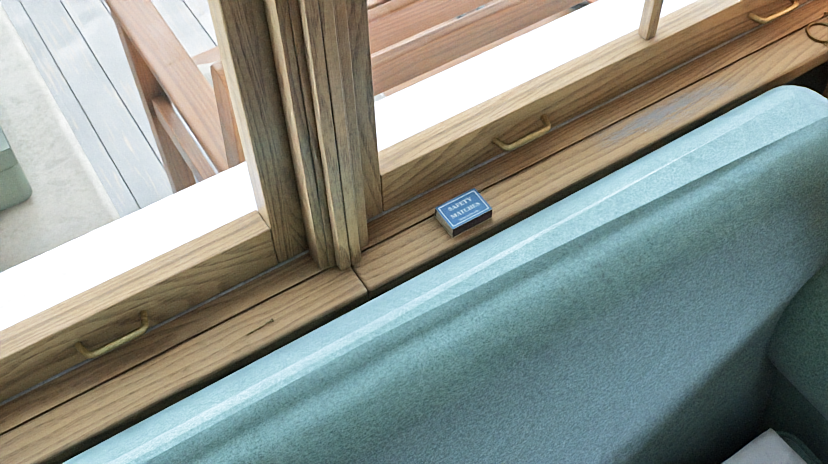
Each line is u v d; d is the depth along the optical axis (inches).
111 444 36.00
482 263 39.84
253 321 40.18
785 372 49.90
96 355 37.81
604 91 46.47
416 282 40.10
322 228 39.69
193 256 39.00
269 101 34.61
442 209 42.72
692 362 46.33
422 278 40.28
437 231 42.79
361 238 41.75
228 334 39.83
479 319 38.11
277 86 34.31
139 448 35.14
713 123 45.28
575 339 39.64
